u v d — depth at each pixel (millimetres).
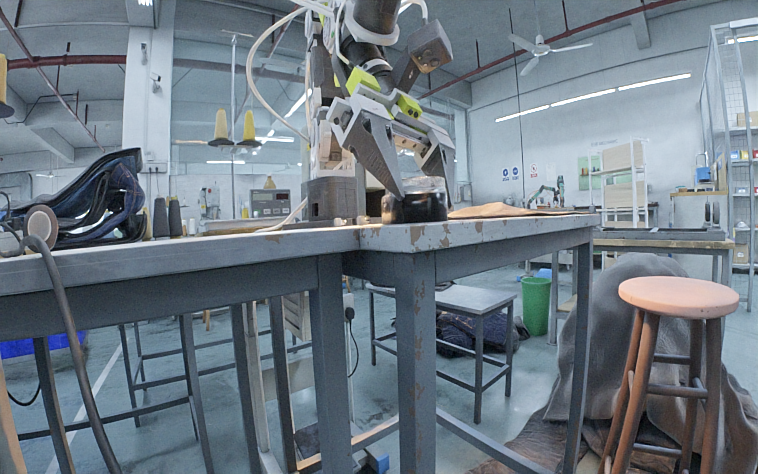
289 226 596
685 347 802
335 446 262
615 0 3547
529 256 332
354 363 2009
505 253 299
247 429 626
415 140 355
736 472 510
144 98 3073
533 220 312
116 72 4499
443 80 6461
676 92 3538
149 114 3128
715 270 1365
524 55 5660
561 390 1211
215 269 196
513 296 1409
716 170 2186
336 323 262
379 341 1916
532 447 1039
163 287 173
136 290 162
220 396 1582
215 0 3528
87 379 104
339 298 264
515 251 311
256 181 4189
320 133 532
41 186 6782
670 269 968
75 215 762
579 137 5101
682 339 820
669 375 759
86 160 7643
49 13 2154
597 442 938
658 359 604
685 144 3528
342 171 563
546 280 2270
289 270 233
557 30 4650
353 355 2138
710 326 418
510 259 305
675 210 2240
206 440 841
